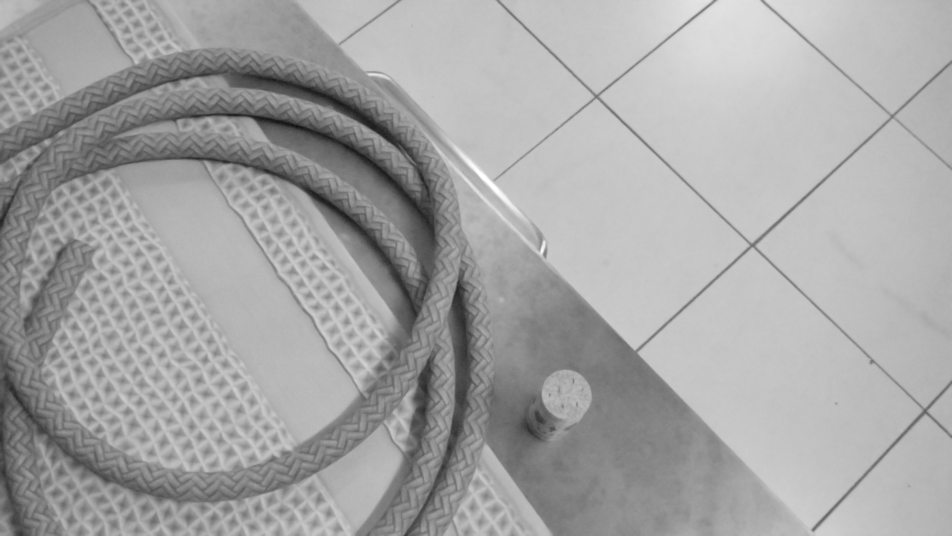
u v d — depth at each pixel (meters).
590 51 1.486
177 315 0.403
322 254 0.416
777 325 1.356
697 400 1.314
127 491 0.379
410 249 0.411
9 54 0.439
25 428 0.375
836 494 1.282
